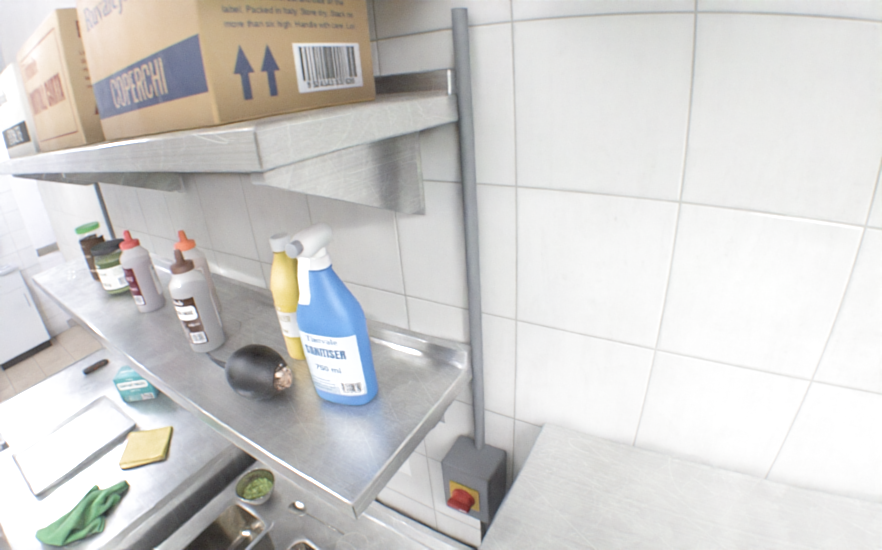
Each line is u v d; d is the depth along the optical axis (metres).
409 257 0.679
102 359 1.723
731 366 0.480
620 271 0.512
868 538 0.371
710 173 0.414
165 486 1.053
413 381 0.633
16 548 0.810
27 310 3.327
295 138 0.306
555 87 0.463
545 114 0.482
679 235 0.457
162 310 0.895
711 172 0.413
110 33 0.378
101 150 0.431
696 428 0.538
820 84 0.326
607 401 0.597
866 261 0.358
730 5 0.340
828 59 0.313
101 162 0.443
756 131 0.374
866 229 0.348
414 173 0.570
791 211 0.384
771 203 0.392
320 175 0.424
